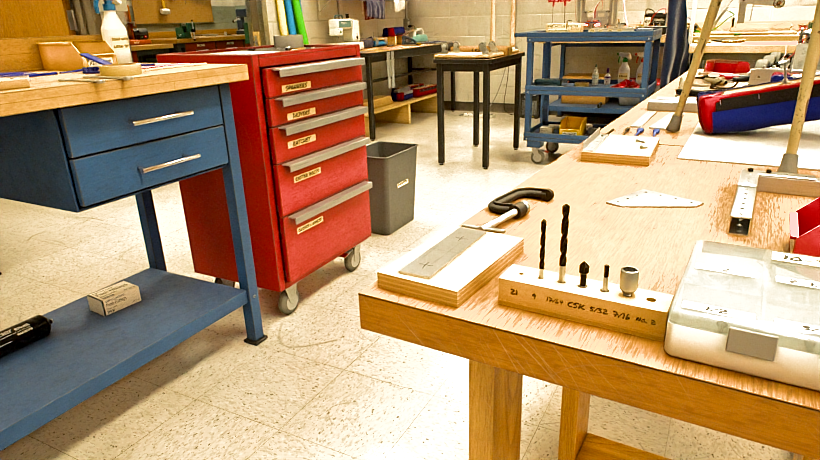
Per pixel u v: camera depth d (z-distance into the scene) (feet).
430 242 2.344
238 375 5.825
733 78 7.529
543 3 18.947
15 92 3.727
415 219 10.135
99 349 5.116
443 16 20.644
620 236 2.516
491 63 12.399
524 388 5.488
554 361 1.743
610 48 18.449
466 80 21.003
